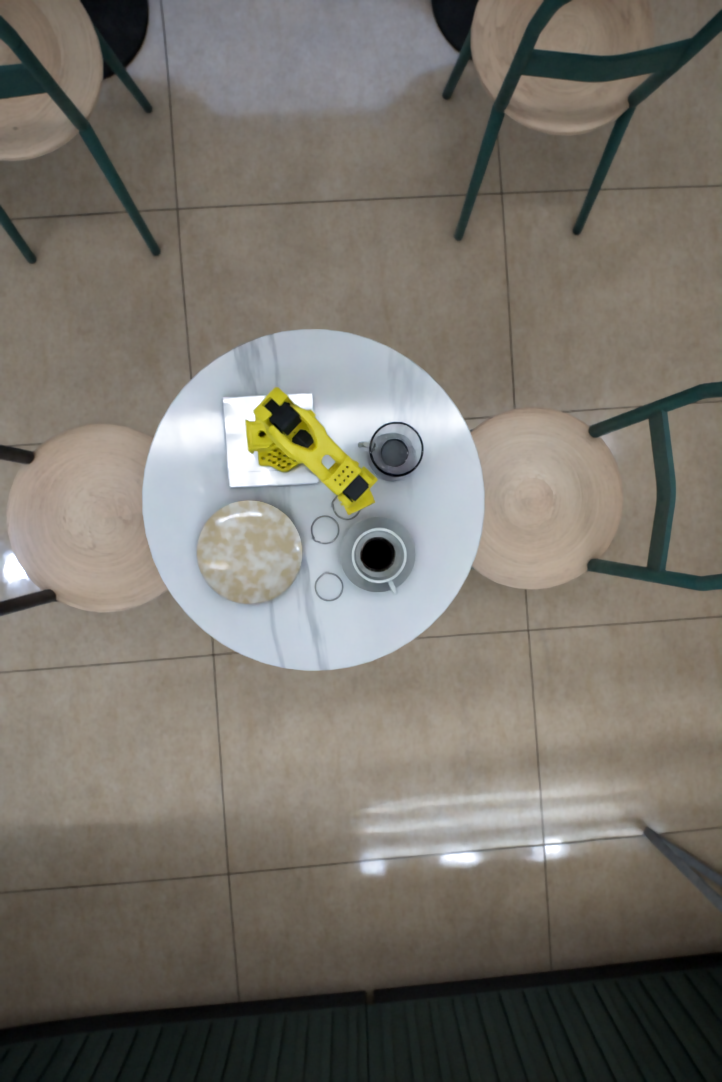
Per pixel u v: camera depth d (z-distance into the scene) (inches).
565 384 74.41
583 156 73.87
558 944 75.95
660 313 74.69
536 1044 63.72
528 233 73.81
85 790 73.13
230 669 73.51
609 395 74.66
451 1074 60.92
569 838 75.70
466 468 45.68
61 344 71.85
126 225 71.85
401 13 72.59
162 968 73.99
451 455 45.61
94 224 71.69
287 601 45.35
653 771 75.94
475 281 73.67
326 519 45.33
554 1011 67.92
